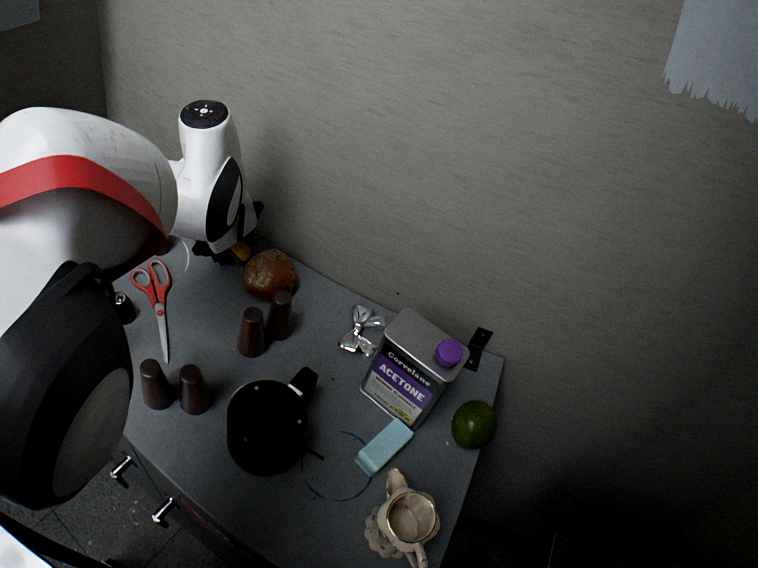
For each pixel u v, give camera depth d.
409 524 0.289
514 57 0.468
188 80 0.827
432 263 0.584
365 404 0.471
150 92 0.918
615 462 0.396
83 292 0.154
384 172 0.606
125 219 0.229
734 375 0.274
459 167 0.534
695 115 0.335
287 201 0.737
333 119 0.642
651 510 0.330
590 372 0.434
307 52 0.646
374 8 0.568
